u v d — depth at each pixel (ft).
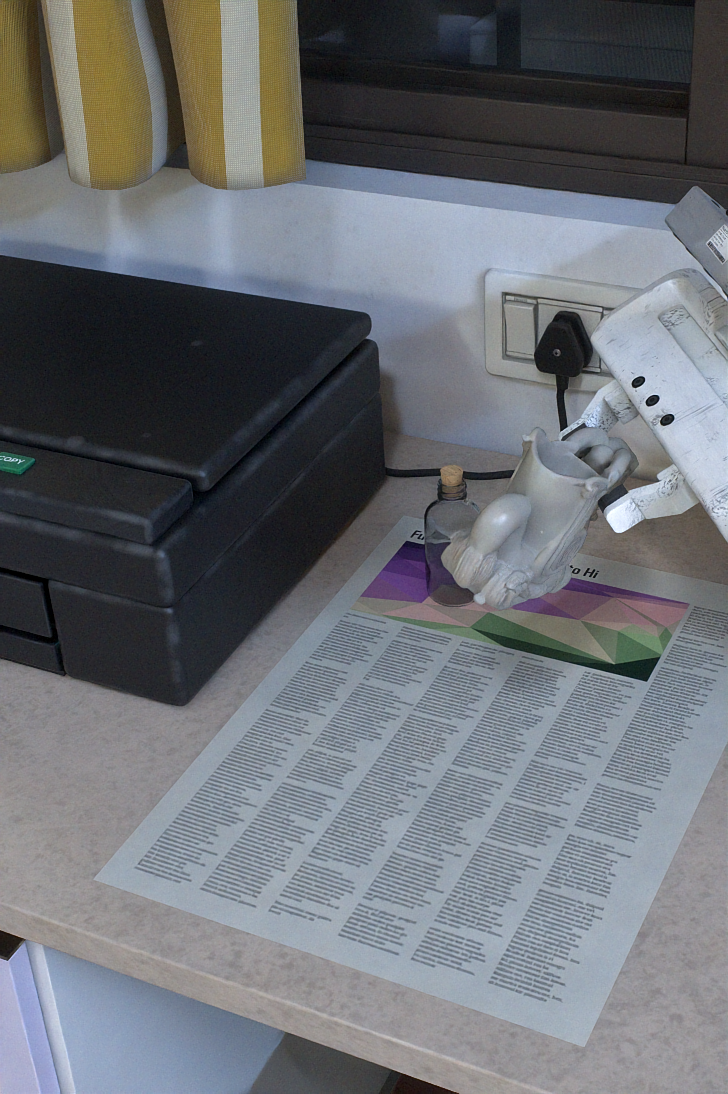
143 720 3.496
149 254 4.588
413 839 3.149
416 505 4.156
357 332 3.913
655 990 2.810
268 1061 4.463
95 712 3.527
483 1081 2.703
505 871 3.064
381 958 2.903
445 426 4.447
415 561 3.943
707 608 3.721
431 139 4.187
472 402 4.367
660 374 3.024
